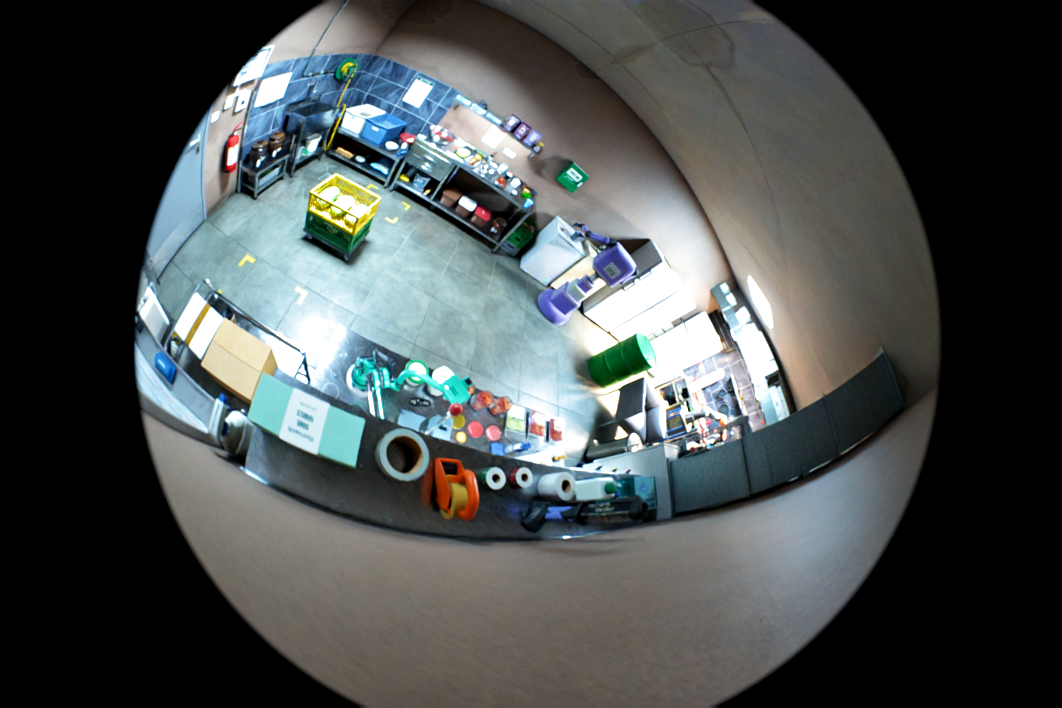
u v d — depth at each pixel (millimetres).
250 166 836
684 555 235
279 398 276
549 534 639
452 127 2523
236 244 974
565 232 3504
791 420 691
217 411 168
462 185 3291
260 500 139
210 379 380
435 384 898
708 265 4190
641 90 1414
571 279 3953
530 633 85
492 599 142
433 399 1170
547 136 2698
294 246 1503
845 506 81
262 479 229
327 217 1519
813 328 1212
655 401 3531
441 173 2529
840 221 398
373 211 1829
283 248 1405
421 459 448
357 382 849
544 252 3602
